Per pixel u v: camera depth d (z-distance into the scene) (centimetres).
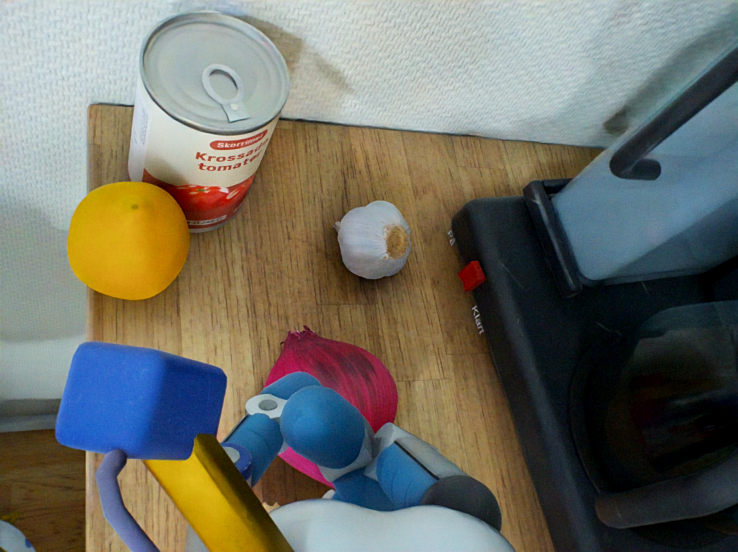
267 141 38.3
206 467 12.6
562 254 45.2
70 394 11.6
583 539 39.5
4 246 61.0
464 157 53.8
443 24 43.3
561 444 41.2
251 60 36.9
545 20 44.3
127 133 44.7
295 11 40.5
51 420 114.1
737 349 33.5
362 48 44.3
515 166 55.2
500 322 44.4
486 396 45.8
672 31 47.2
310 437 19.3
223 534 13.1
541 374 42.6
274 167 47.5
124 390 11.3
